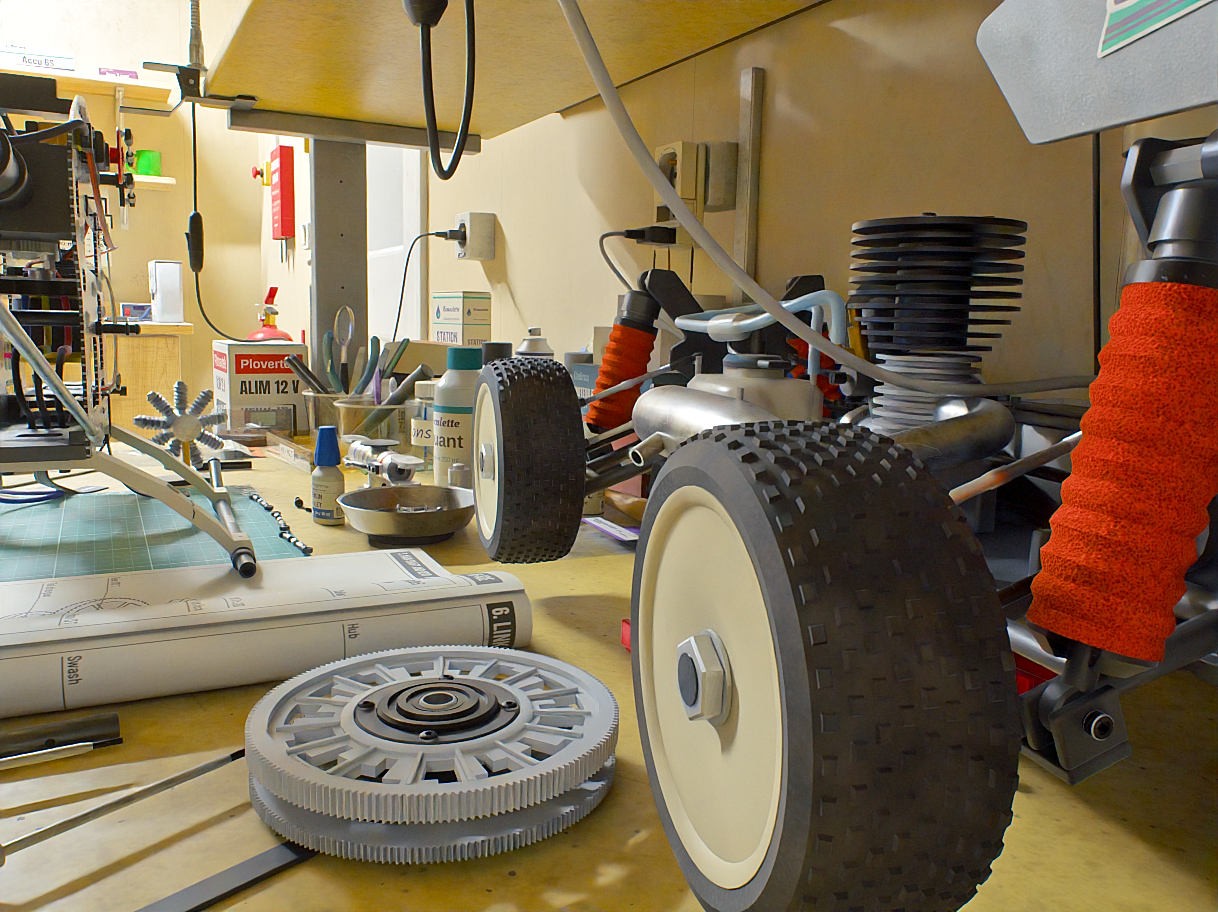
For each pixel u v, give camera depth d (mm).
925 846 167
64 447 485
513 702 319
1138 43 145
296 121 1108
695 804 219
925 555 174
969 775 166
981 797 168
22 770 319
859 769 160
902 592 168
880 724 161
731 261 276
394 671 354
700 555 213
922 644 164
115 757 330
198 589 504
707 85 960
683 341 551
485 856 275
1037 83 166
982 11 664
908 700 163
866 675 162
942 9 695
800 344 585
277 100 1042
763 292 282
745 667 190
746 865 187
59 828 266
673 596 231
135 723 357
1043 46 165
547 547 498
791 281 584
